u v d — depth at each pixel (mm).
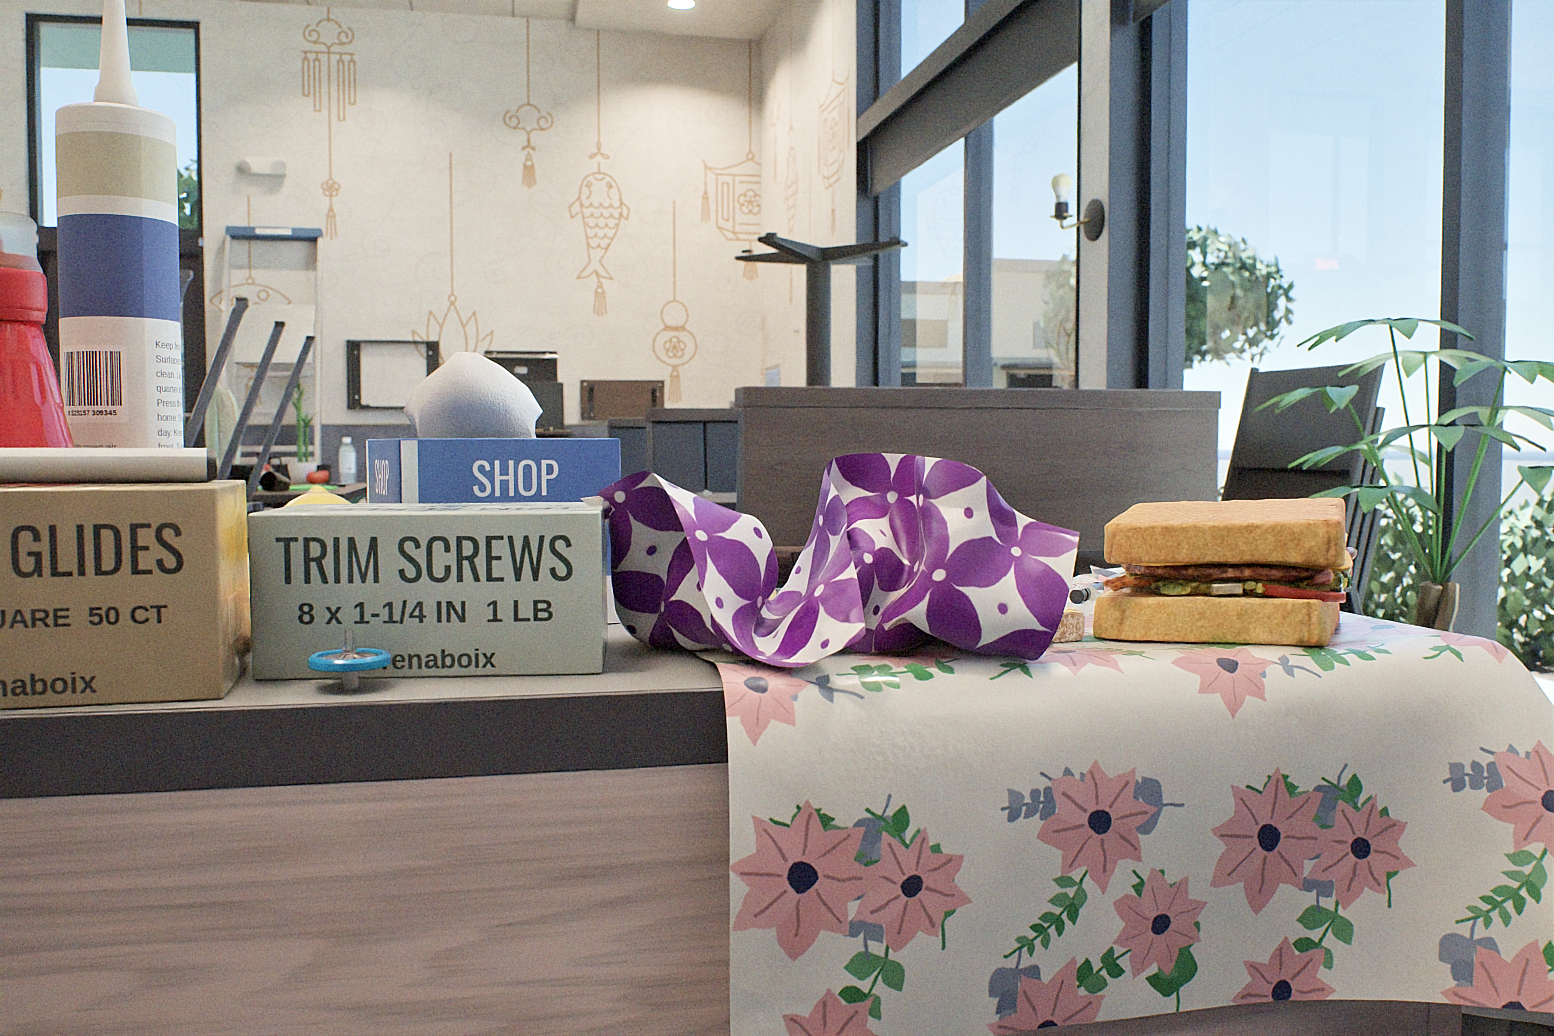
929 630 550
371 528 541
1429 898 573
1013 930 538
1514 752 575
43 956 478
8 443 592
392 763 500
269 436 3045
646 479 587
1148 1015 558
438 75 7802
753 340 8311
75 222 679
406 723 500
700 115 8152
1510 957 553
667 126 8112
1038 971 543
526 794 513
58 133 682
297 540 538
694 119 8145
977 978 534
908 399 2760
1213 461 2926
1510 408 1909
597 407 8107
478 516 546
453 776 506
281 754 491
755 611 575
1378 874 576
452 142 7843
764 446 2704
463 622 548
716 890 532
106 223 679
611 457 702
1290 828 569
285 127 7635
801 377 7198
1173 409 2898
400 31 7739
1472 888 568
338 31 7665
